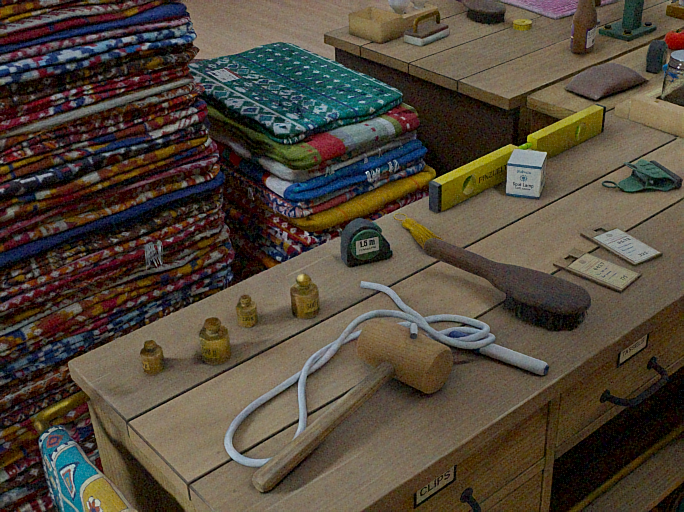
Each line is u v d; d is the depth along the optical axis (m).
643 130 1.810
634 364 1.359
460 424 1.132
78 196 1.809
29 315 1.871
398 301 1.342
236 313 1.318
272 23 5.213
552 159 1.721
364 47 2.455
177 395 1.202
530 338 1.270
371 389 1.146
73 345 1.963
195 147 1.959
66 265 1.874
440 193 1.552
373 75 2.497
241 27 5.177
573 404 1.284
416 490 1.079
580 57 2.323
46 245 1.807
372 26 2.465
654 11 2.598
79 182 1.796
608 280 1.368
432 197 1.562
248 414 1.158
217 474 1.079
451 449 1.098
